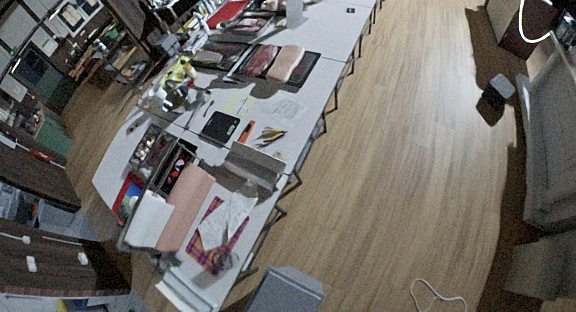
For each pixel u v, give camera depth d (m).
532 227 1.052
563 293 0.436
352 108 1.932
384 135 1.759
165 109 1.304
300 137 1.076
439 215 1.391
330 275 1.416
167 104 1.345
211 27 1.741
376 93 1.945
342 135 1.844
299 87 1.185
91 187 2.362
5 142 1.396
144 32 2.477
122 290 1.520
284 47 1.276
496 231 1.183
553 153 0.954
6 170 1.120
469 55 1.905
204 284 0.872
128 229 0.685
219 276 0.877
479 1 2.347
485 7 2.228
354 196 1.616
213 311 0.782
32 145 2.079
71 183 2.548
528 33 1.344
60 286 0.882
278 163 0.969
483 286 1.046
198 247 0.952
